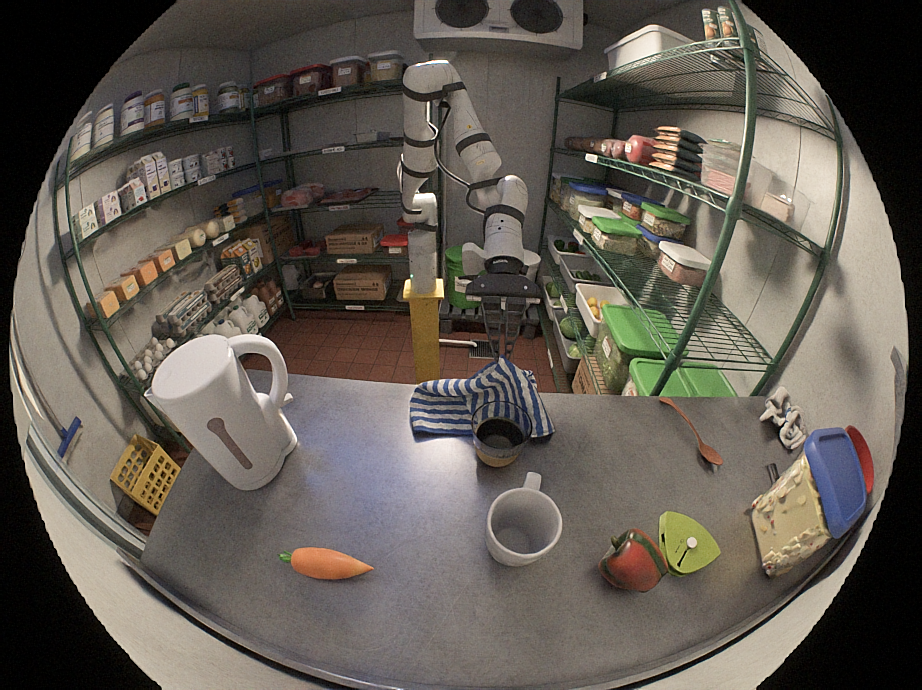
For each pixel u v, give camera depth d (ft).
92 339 2.507
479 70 4.966
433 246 3.127
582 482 1.431
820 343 1.431
